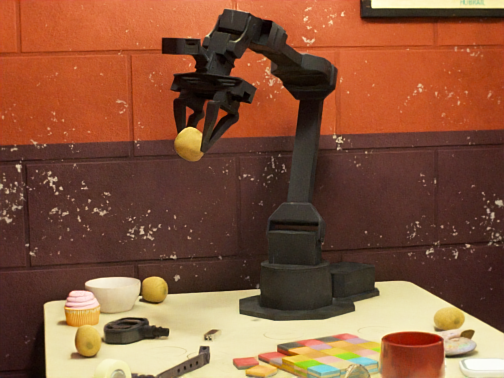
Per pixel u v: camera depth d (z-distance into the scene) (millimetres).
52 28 1999
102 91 2030
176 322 1847
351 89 2124
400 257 2184
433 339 1618
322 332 1755
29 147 2016
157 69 2046
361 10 2098
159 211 2078
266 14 2075
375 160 2151
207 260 2107
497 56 2176
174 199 2081
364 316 1863
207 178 2089
